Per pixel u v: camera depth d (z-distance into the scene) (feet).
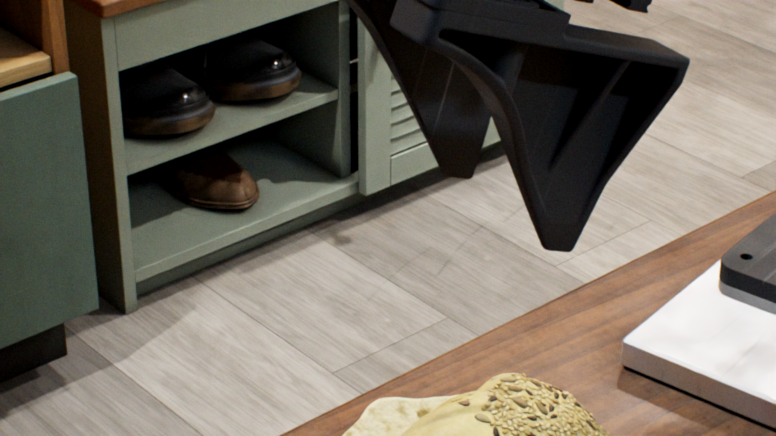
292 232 7.929
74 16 6.817
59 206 6.494
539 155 1.863
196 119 7.274
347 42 7.666
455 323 7.288
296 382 6.920
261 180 7.957
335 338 7.189
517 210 8.109
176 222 7.626
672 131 8.805
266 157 8.149
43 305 6.626
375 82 7.691
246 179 7.733
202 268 7.659
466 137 2.095
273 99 7.664
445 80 2.050
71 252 6.616
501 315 7.342
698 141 8.711
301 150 8.145
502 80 1.743
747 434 2.600
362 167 7.880
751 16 10.047
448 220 8.027
